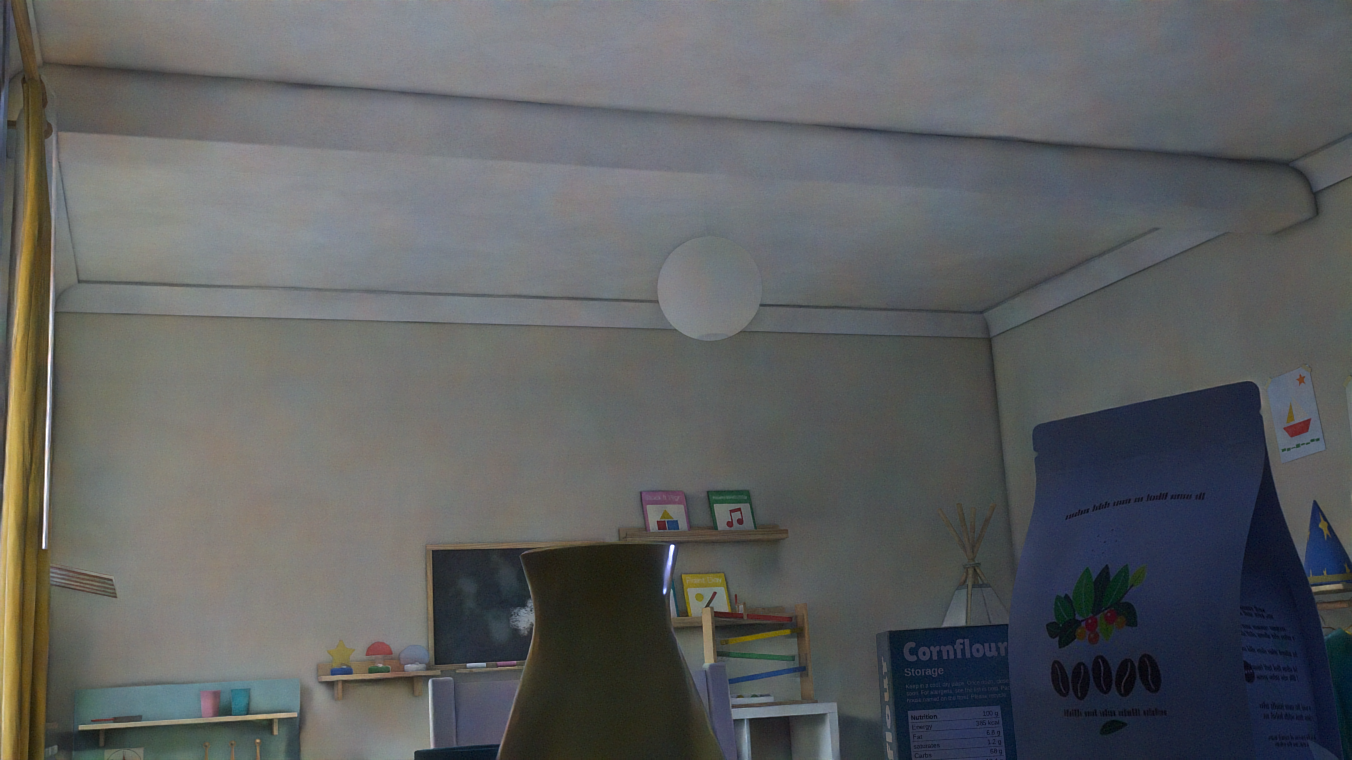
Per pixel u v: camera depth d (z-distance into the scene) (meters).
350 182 4.605
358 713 5.547
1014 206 4.651
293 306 5.785
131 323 5.584
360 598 5.643
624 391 6.194
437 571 5.753
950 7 3.631
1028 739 0.744
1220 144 4.724
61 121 3.624
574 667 0.648
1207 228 5.016
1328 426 4.883
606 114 4.130
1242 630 0.696
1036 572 0.767
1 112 2.049
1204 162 4.825
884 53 3.878
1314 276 4.954
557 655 0.655
